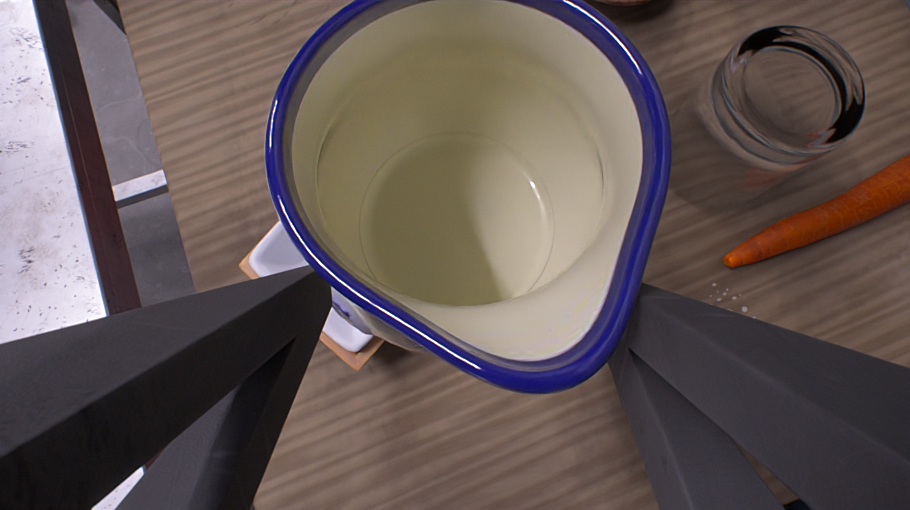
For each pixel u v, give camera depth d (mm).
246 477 77
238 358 71
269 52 397
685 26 403
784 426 53
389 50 120
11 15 440
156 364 54
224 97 389
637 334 87
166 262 1239
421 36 120
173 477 73
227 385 69
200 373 62
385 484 334
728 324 72
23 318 388
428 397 345
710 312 78
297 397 345
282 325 85
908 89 393
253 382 84
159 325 64
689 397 71
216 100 389
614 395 346
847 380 55
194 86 391
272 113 97
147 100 388
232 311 71
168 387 56
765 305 359
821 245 368
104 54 1351
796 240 350
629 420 91
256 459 80
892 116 388
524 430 341
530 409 344
